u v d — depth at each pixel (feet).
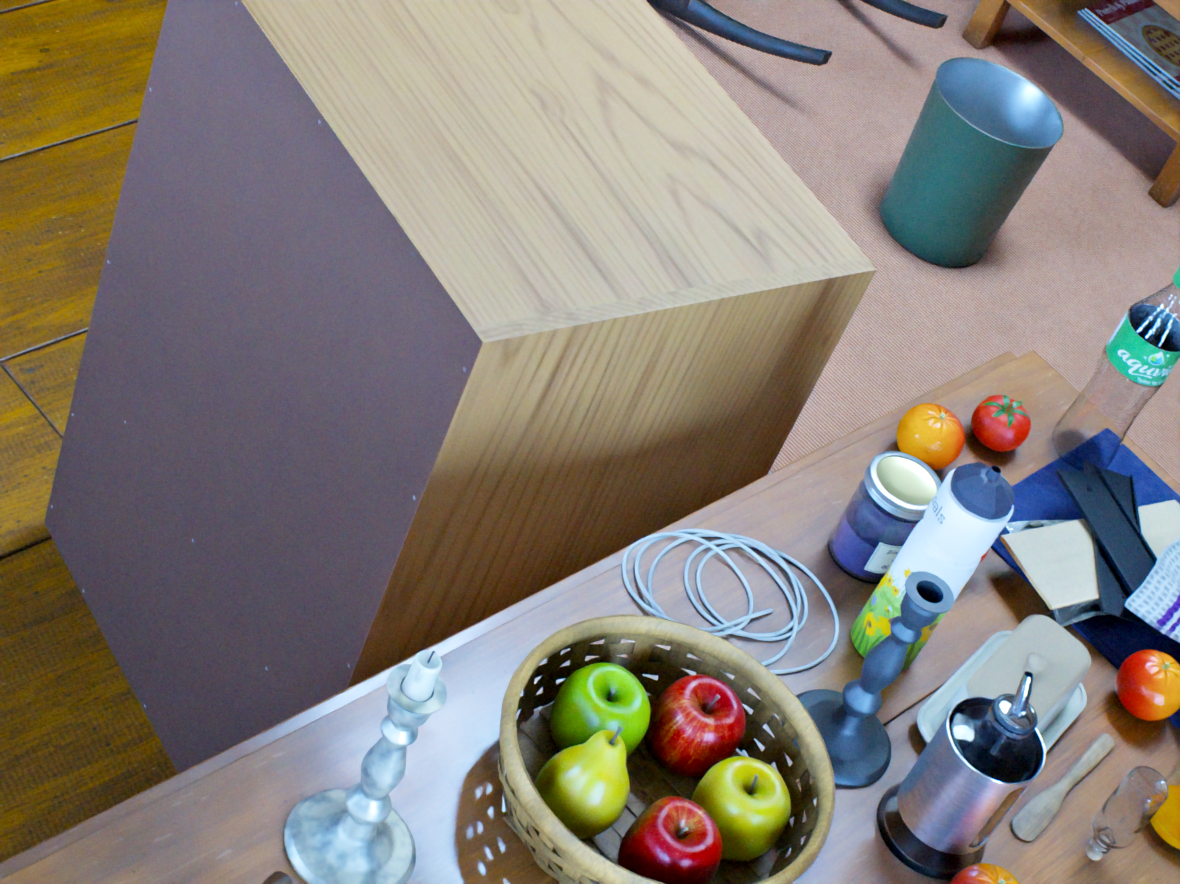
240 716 7.873
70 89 11.031
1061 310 12.419
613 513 7.270
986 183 11.878
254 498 7.471
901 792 5.944
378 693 5.774
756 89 12.976
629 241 6.711
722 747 5.769
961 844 5.856
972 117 12.420
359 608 7.023
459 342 6.280
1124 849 6.227
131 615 8.495
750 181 7.132
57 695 8.488
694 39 13.141
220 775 5.434
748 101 12.858
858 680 6.024
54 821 8.092
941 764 5.753
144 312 7.912
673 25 13.175
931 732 6.267
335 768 5.563
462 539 6.891
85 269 10.169
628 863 5.500
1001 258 12.581
